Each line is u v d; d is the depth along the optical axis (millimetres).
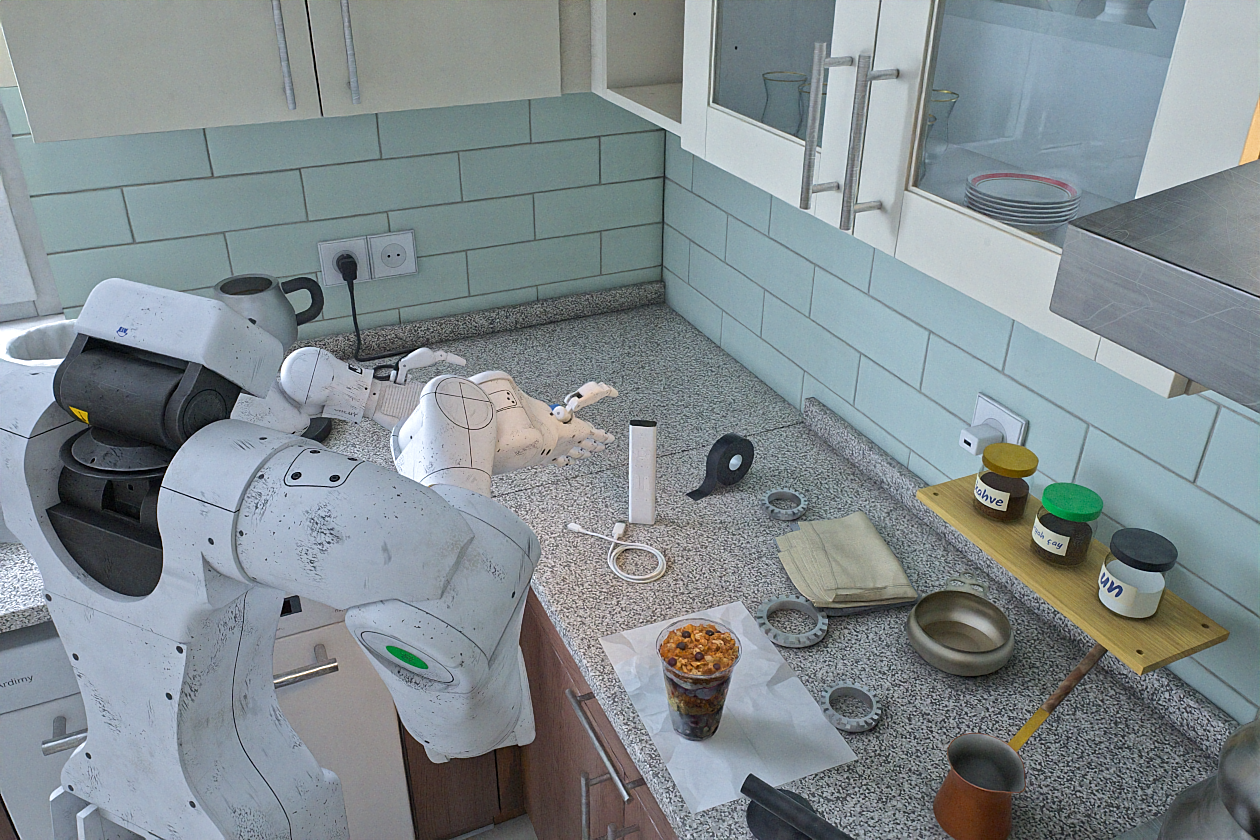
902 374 1568
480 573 621
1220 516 1106
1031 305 855
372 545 596
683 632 1151
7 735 1477
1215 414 1088
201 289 1883
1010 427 1362
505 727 750
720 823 1072
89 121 1392
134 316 681
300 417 1306
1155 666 1040
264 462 633
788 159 1146
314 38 1465
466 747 730
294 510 608
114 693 735
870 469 1660
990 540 1219
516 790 2009
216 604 660
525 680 866
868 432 1682
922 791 1111
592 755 1480
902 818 1079
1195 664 1176
